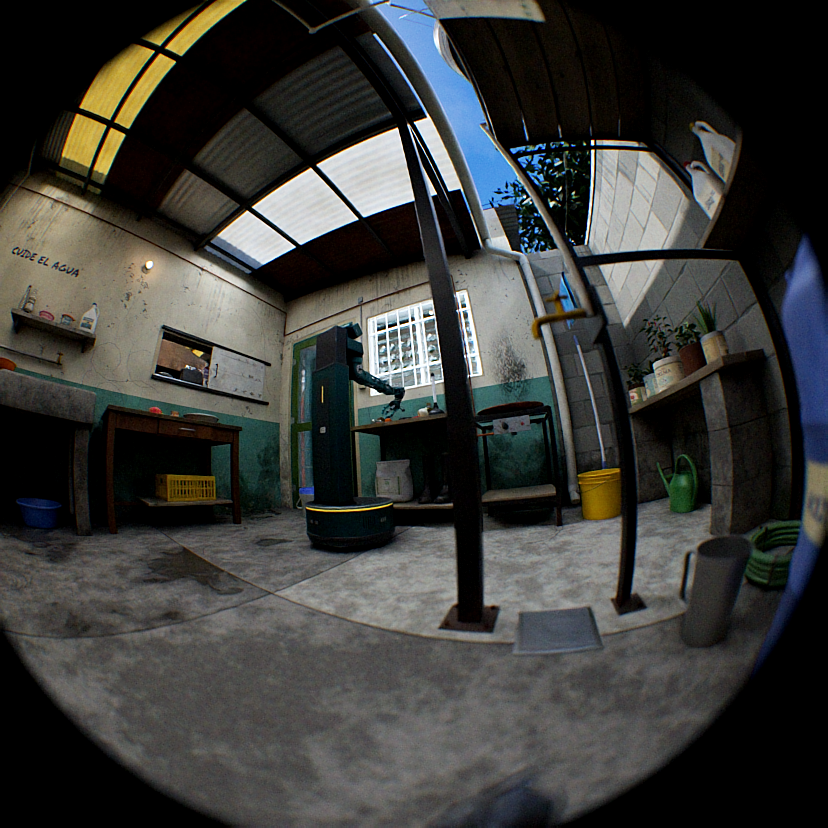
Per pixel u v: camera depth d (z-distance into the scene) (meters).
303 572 0.994
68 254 0.906
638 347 1.554
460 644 0.471
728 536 0.210
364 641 0.514
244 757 0.112
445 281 0.747
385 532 1.400
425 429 2.368
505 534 1.370
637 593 0.429
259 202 1.872
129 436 1.578
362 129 1.244
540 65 0.322
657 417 1.279
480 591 0.569
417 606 0.693
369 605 0.715
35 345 0.770
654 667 0.169
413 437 2.455
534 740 0.147
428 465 2.122
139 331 1.742
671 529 0.709
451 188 1.786
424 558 1.150
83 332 1.132
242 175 1.519
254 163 1.429
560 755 0.095
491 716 0.229
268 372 3.217
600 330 0.515
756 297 0.272
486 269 2.378
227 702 0.229
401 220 2.212
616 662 0.242
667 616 0.279
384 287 2.887
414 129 1.210
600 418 1.766
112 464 1.099
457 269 2.519
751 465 0.352
